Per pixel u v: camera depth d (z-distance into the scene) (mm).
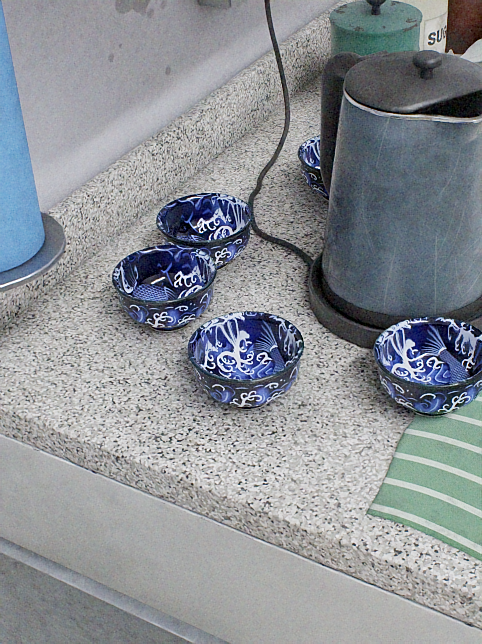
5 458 933
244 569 834
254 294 1007
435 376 875
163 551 881
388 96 831
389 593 758
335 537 756
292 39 1342
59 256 802
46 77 970
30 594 792
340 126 882
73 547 955
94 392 900
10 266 783
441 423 845
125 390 900
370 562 749
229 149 1256
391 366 873
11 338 969
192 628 721
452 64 871
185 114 1176
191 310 931
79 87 1016
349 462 816
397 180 850
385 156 845
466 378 863
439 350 884
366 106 838
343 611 797
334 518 770
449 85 842
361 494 788
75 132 1029
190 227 1072
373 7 1222
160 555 887
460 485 789
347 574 773
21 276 778
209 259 966
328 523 766
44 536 972
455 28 1435
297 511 777
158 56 1117
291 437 842
